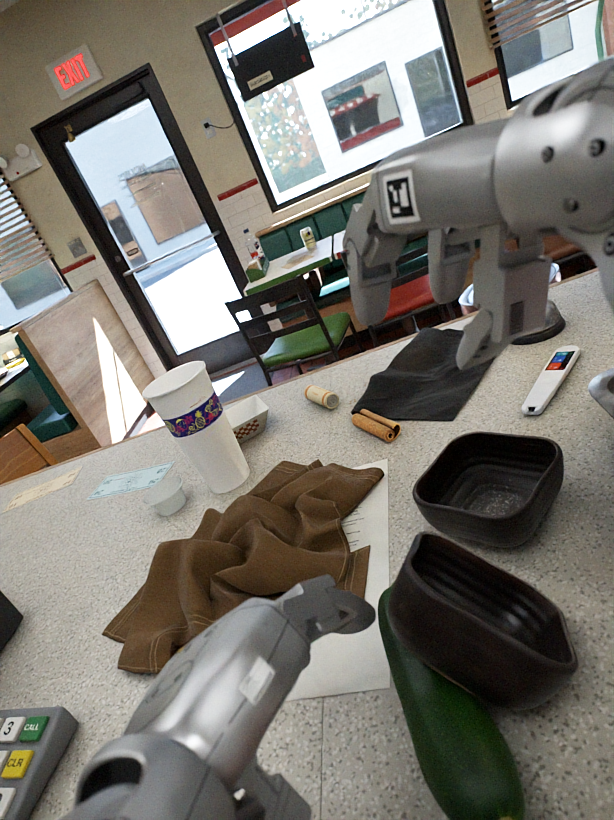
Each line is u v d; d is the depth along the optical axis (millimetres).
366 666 403
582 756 297
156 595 545
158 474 860
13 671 571
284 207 3716
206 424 674
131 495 836
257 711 205
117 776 195
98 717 466
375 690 384
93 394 3452
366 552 508
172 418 662
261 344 4233
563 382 625
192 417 662
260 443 810
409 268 3275
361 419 704
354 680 397
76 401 3258
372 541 521
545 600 367
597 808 275
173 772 171
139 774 192
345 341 3641
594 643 349
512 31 3103
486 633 287
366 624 314
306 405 863
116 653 530
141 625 524
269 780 215
